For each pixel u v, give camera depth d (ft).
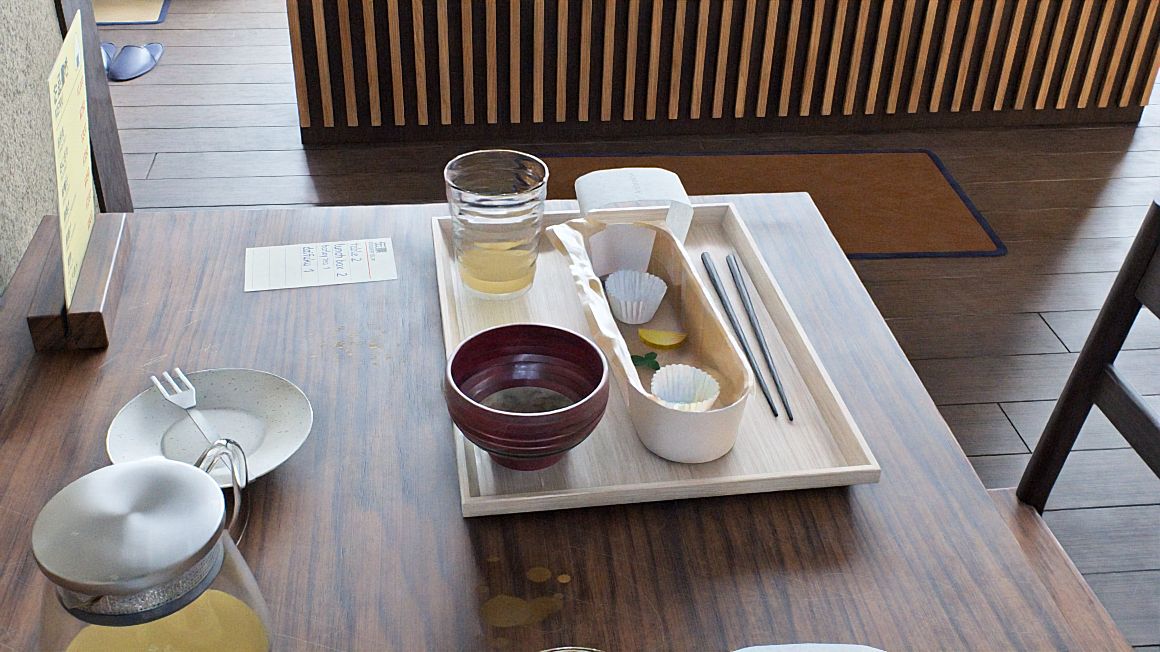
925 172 9.409
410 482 2.772
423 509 2.697
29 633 2.377
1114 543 6.019
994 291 7.982
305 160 9.315
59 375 3.077
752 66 9.643
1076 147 9.891
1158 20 9.856
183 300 3.384
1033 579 2.573
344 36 9.065
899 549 2.635
